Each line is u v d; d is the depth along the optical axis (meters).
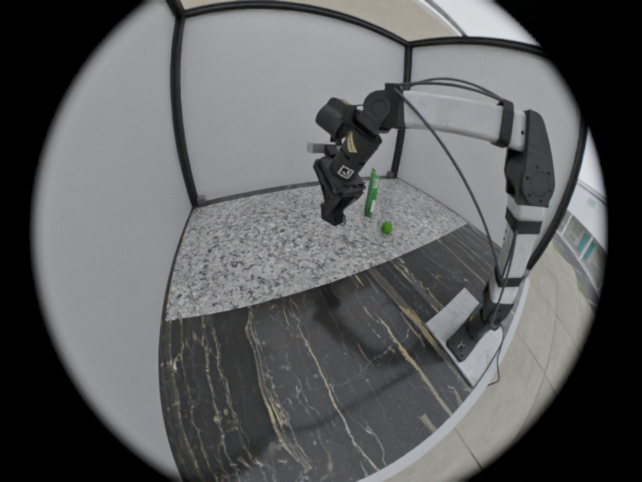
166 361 0.212
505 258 0.179
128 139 0.220
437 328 0.308
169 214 0.482
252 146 0.752
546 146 0.064
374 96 0.198
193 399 0.169
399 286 0.428
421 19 0.560
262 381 0.235
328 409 0.199
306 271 0.466
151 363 0.179
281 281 0.435
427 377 0.227
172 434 0.084
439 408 0.164
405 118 0.191
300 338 0.317
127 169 0.236
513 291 0.171
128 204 0.247
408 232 0.626
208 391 0.194
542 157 0.076
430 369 0.240
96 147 0.114
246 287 0.410
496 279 0.201
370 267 0.483
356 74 0.691
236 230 0.599
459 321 0.311
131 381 0.099
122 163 0.212
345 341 0.314
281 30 0.431
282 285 0.425
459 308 0.341
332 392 0.227
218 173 0.752
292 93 0.666
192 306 0.340
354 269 0.476
